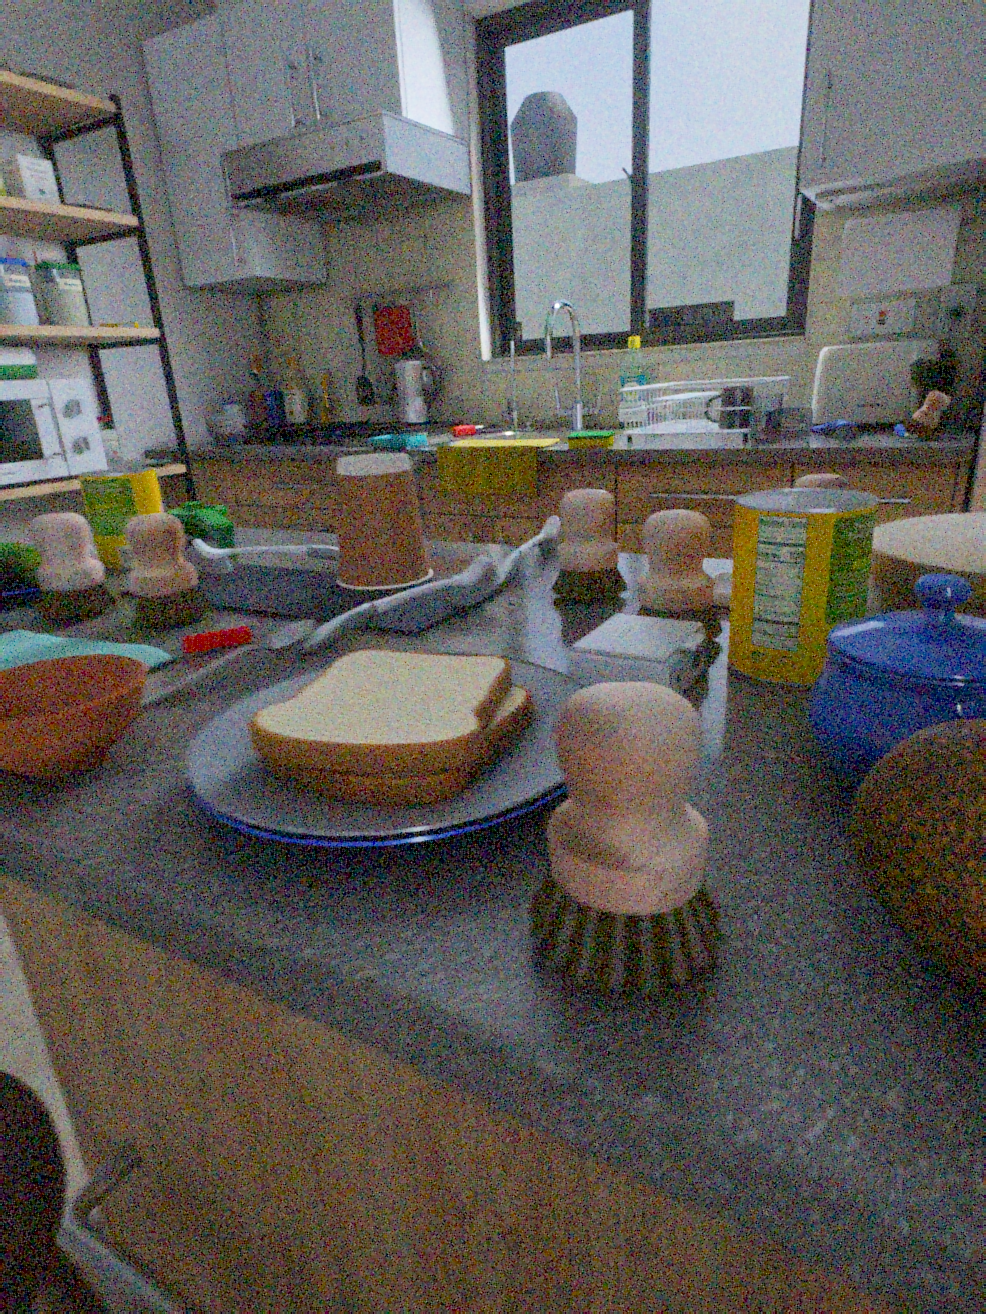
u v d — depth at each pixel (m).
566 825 0.243
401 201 2.463
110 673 0.435
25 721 0.355
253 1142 0.773
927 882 0.210
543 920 0.249
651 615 0.521
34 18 2.195
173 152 2.520
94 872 0.317
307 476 2.361
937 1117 0.194
